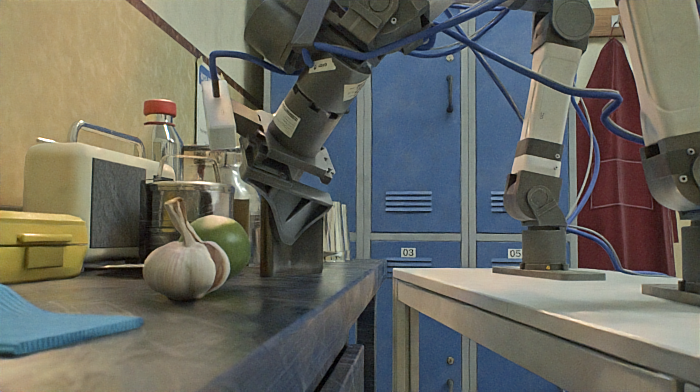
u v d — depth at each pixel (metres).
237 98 1.913
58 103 0.958
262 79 2.223
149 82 1.283
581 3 0.938
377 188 1.872
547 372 0.500
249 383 0.226
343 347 0.735
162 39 1.349
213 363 0.223
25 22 0.878
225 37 1.793
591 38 2.258
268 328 0.308
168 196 0.802
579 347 0.448
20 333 0.253
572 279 0.855
